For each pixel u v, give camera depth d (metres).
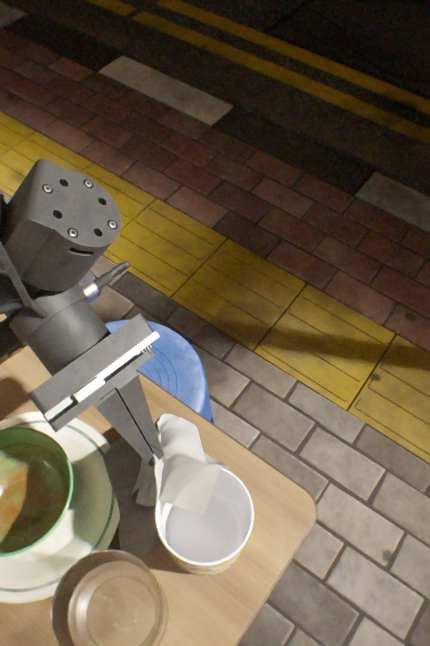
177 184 1.819
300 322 1.522
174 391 0.905
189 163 1.880
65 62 2.222
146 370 0.927
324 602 1.130
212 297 1.566
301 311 1.538
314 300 1.560
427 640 1.089
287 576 1.158
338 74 2.185
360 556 1.181
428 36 2.361
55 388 0.366
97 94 2.099
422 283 1.603
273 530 0.500
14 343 0.453
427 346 1.480
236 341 1.486
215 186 1.819
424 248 1.676
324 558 1.179
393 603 1.128
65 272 0.350
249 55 2.254
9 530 0.484
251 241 1.683
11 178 1.834
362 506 1.242
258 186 1.819
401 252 1.667
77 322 0.384
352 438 1.332
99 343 0.381
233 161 1.886
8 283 0.377
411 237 1.701
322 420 1.357
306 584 1.150
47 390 0.364
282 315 1.545
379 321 1.523
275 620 1.109
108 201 0.359
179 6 2.479
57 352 0.380
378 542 1.198
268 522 0.504
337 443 1.325
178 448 0.473
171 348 0.949
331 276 1.612
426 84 2.154
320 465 1.295
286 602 1.130
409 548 1.190
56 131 1.969
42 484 0.510
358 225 1.724
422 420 1.360
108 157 1.891
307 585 1.148
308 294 1.571
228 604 0.465
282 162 1.887
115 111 2.038
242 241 1.683
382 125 2.006
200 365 0.930
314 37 2.337
